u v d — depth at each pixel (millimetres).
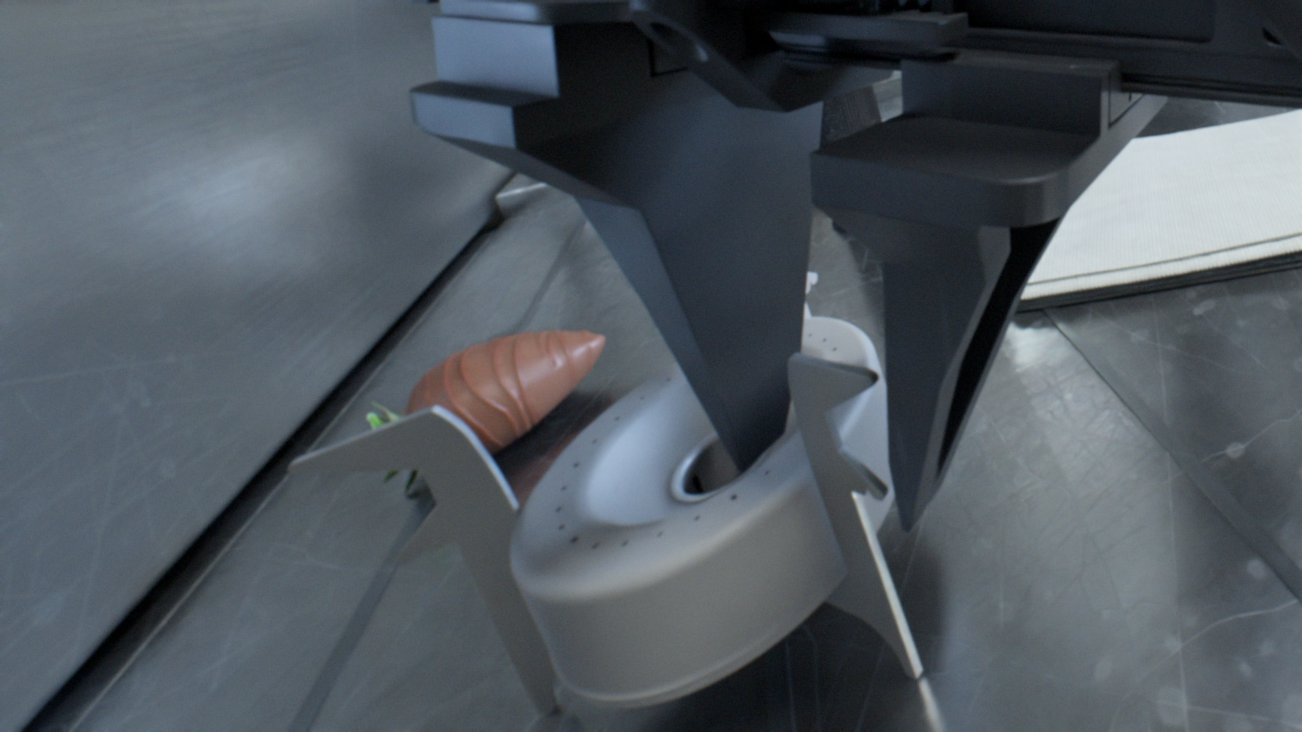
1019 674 119
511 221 422
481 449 120
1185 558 133
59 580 155
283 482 214
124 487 174
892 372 98
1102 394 179
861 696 121
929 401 97
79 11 202
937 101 88
